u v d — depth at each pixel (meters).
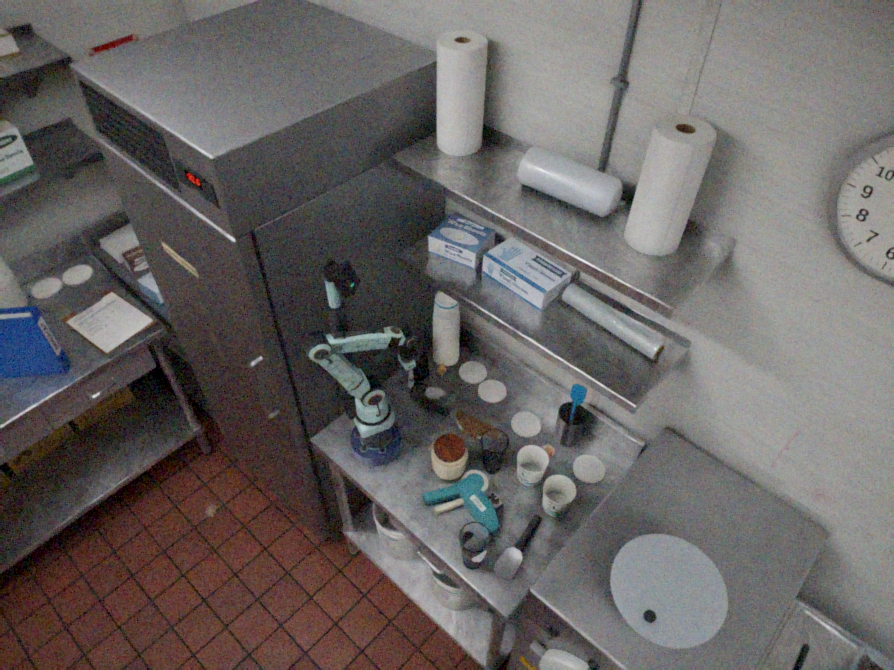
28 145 2.345
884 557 1.633
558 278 1.790
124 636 2.522
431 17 1.697
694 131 1.279
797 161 1.253
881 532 1.597
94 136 2.555
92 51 2.373
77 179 2.594
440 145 1.716
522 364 2.243
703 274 1.402
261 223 1.537
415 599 2.428
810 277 1.368
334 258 1.802
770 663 1.747
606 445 2.140
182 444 2.905
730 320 1.574
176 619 2.577
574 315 1.790
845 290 1.328
